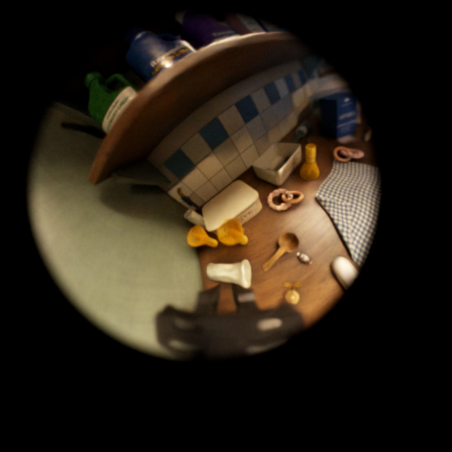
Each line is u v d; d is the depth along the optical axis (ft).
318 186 0.494
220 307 0.384
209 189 1.422
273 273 0.389
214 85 0.532
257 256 0.544
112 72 0.348
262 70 0.643
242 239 0.626
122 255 0.361
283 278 0.326
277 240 0.525
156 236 0.675
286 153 0.911
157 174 1.027
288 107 0.961
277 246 0.497
